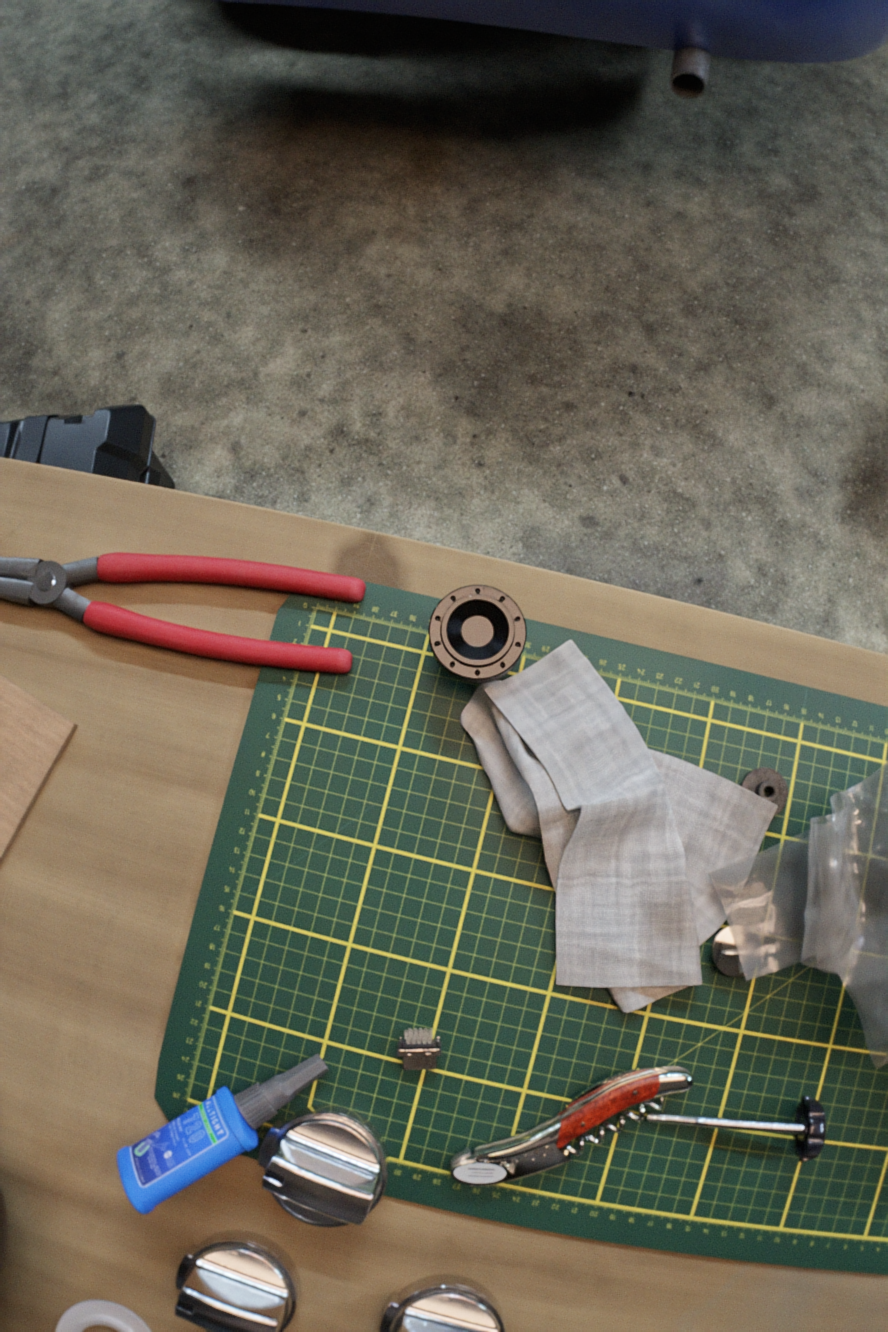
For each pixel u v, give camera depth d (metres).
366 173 1.423
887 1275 0.330
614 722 0.376
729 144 1.429
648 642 0.402
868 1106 0.348
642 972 0.358
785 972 0.364
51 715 0.397
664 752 0.388
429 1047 0.354
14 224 1.431
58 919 0.380
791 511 1.259
